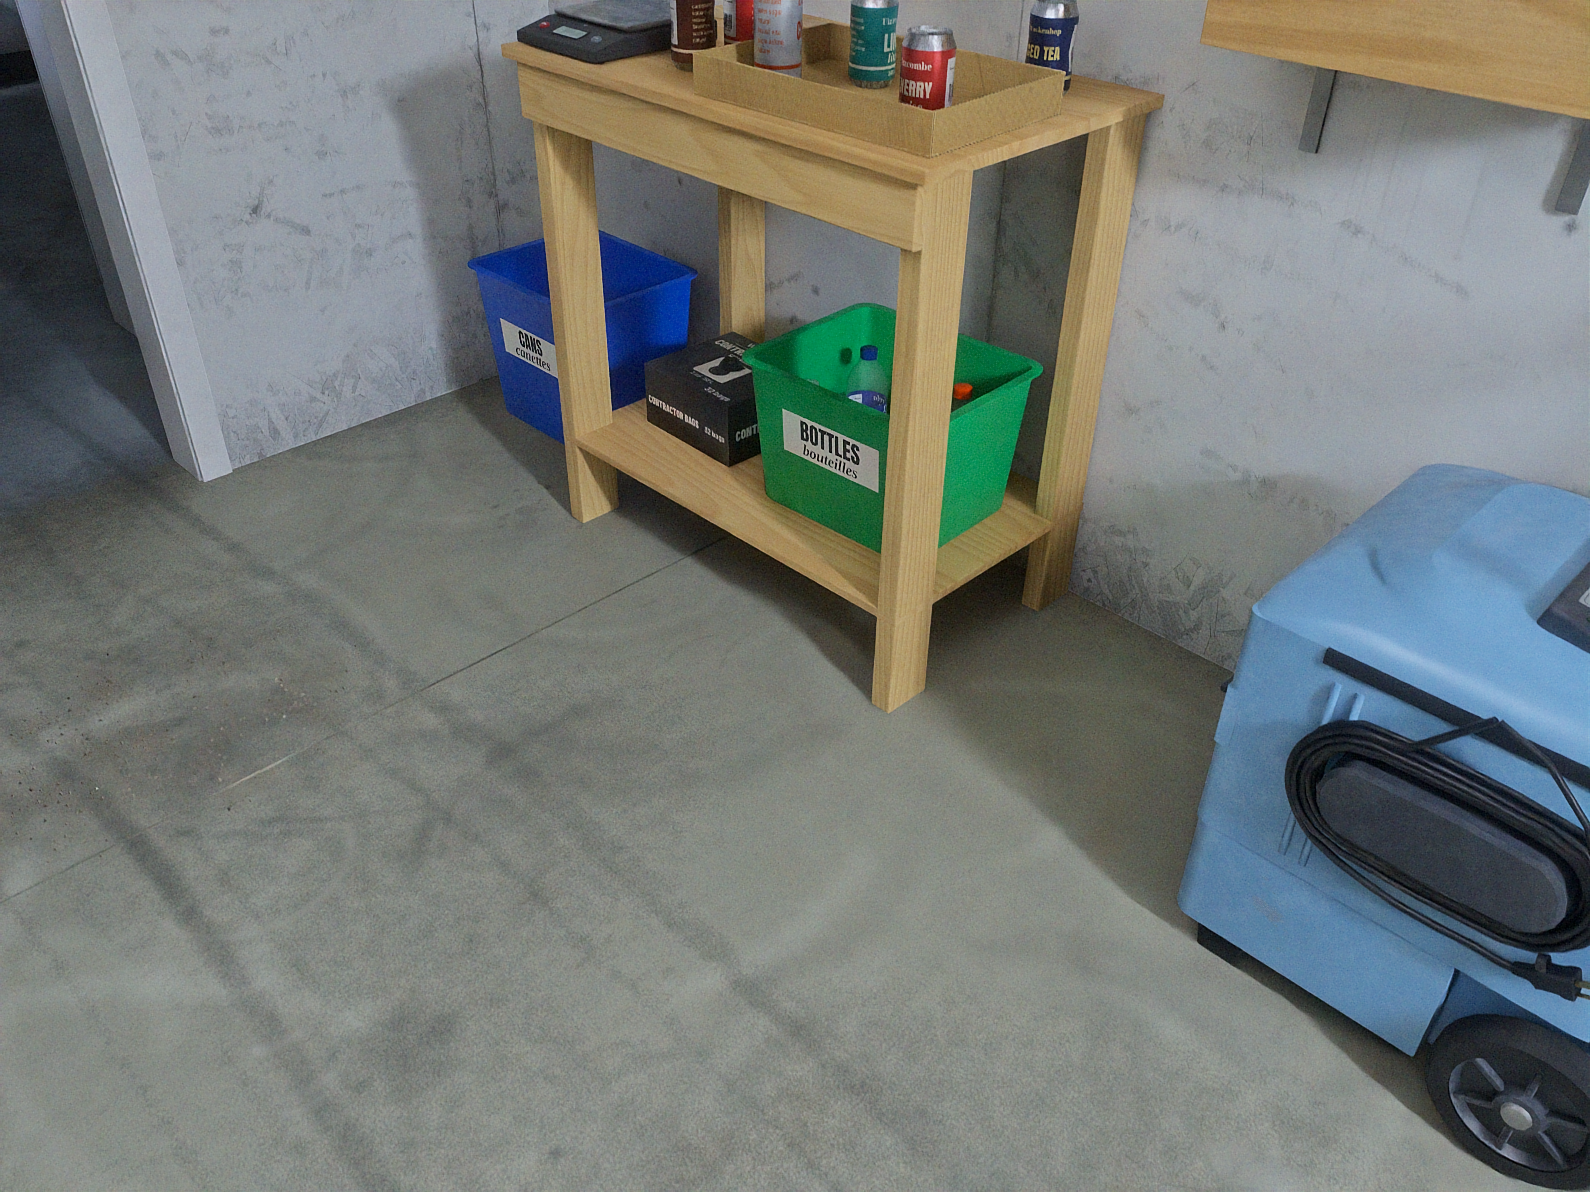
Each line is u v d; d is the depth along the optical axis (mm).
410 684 2083
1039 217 2050
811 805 1872
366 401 2792
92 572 2327
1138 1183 1407
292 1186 1389
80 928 1670
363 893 1725
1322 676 1353
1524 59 1308
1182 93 1799
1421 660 1280
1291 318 1819
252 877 1744
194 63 2263
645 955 1648
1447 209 1615
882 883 1753
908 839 1820
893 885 1750
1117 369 2061
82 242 3663
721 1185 1398
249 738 1972
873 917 1704
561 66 1918
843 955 1652
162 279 2366
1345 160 1679
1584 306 1550
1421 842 1302
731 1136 1445
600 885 1742
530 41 1979
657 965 1635
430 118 2622
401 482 2603
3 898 1708
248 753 1944
